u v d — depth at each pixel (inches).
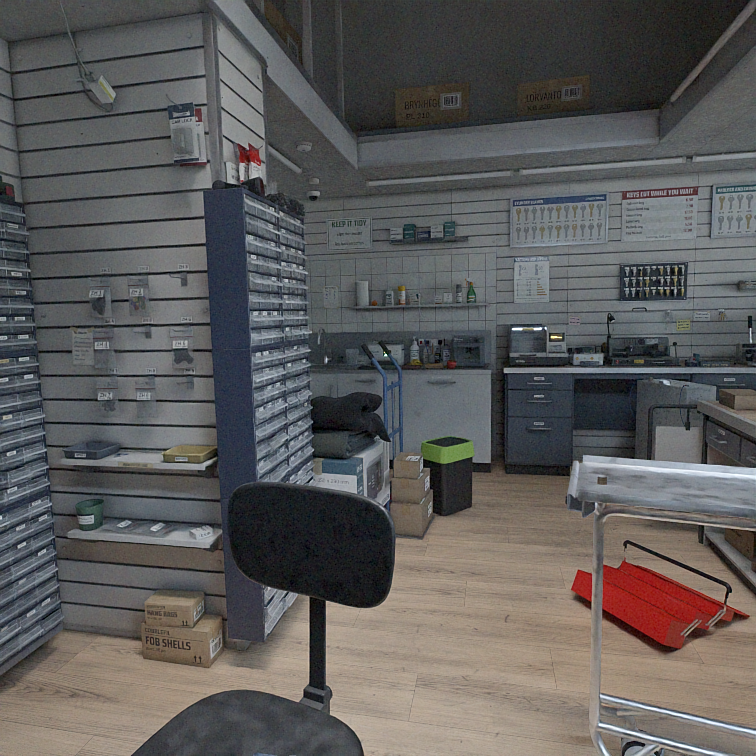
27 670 81.89
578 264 182.00
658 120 138.86
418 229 191.77
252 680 78.48
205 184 78.21
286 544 47.25
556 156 150.12
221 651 84.82
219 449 76.76
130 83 78.88
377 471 111.30
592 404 184.25
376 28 187.77
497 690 75.25
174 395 83.14
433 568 111.58
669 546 119.33
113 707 73.65
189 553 85.76
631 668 79.21
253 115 88.54
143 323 82.86
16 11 74.13
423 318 194.96
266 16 116.10
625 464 59.55
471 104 184.08
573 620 91.77
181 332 81.68
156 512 86.18
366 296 194.23
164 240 80.56
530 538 125.18
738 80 102.25
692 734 66.73
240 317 73.82
